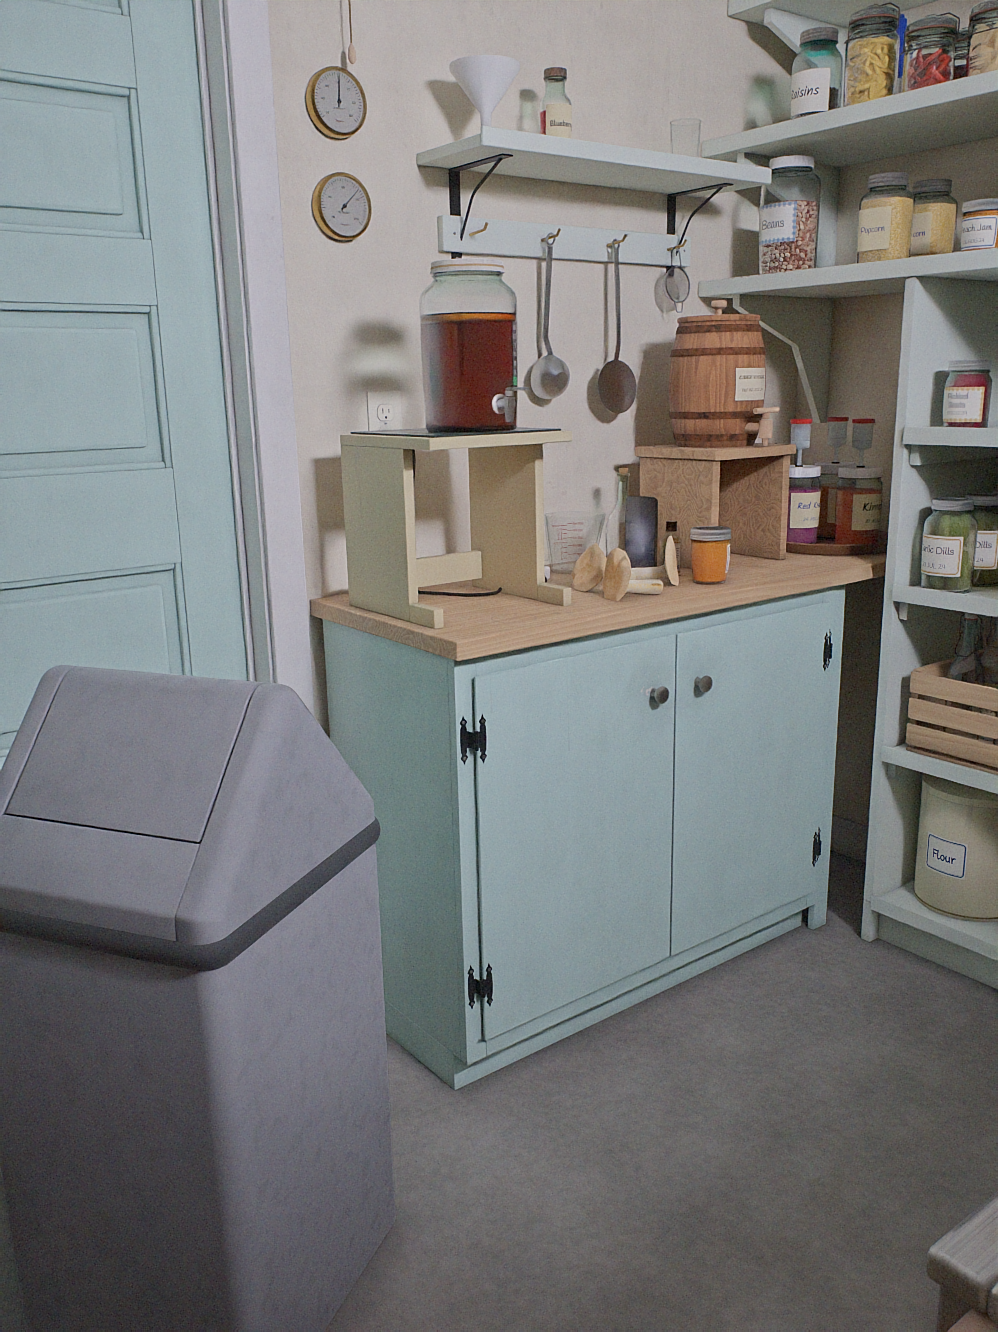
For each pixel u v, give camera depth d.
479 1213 1.606
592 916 1.936
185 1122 1.178
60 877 1.174
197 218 1.807
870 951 2.313
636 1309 1.434
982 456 2.226
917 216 2.187
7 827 1.226
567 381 2.152
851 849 2.761
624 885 1.972
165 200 1.771
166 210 1.774
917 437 2.056
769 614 2.080
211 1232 1.205
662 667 1.925
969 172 2.255
